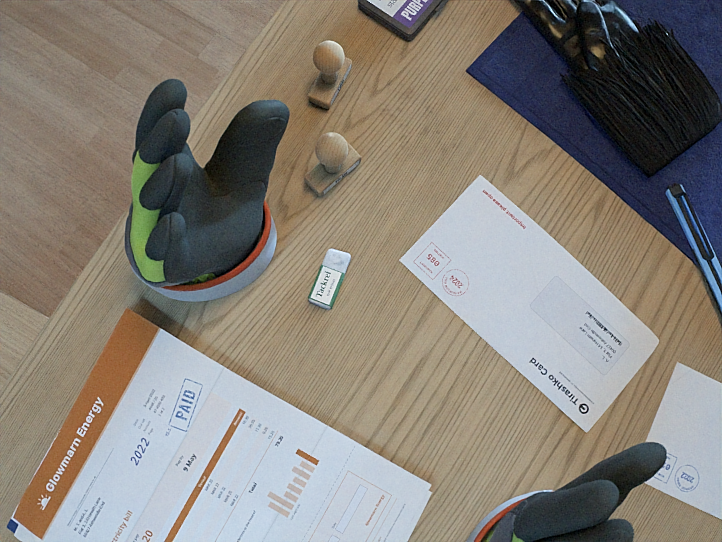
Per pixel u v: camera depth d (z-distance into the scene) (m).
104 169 1.562
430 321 0.739
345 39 0.806
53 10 1.649
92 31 1.635
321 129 0.783
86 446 0.705
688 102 0.756
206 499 0.694
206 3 1.648
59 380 0.727
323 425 0.710
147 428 0.708
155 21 1.639
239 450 0.705
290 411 0.712
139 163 0.548
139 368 0.718
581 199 0.767
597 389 0.723
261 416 0.711
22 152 1.572
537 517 0.515
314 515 0.691
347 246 0.756
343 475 0.699
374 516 0.691
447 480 0.706
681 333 0.736
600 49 0.764
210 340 0.736
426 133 0.782
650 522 0.695
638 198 0.762
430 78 0.796
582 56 0.777
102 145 1.574
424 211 0.764
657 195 0.763
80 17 1.643
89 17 1.643
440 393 0.724
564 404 0.720
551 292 0.744
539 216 0.763
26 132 1.582
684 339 0.734
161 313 0.741
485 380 0.727
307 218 0.762
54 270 1.515
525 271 0.749
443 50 0.803
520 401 0.722
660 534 0.693
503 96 0.787
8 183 1.557
